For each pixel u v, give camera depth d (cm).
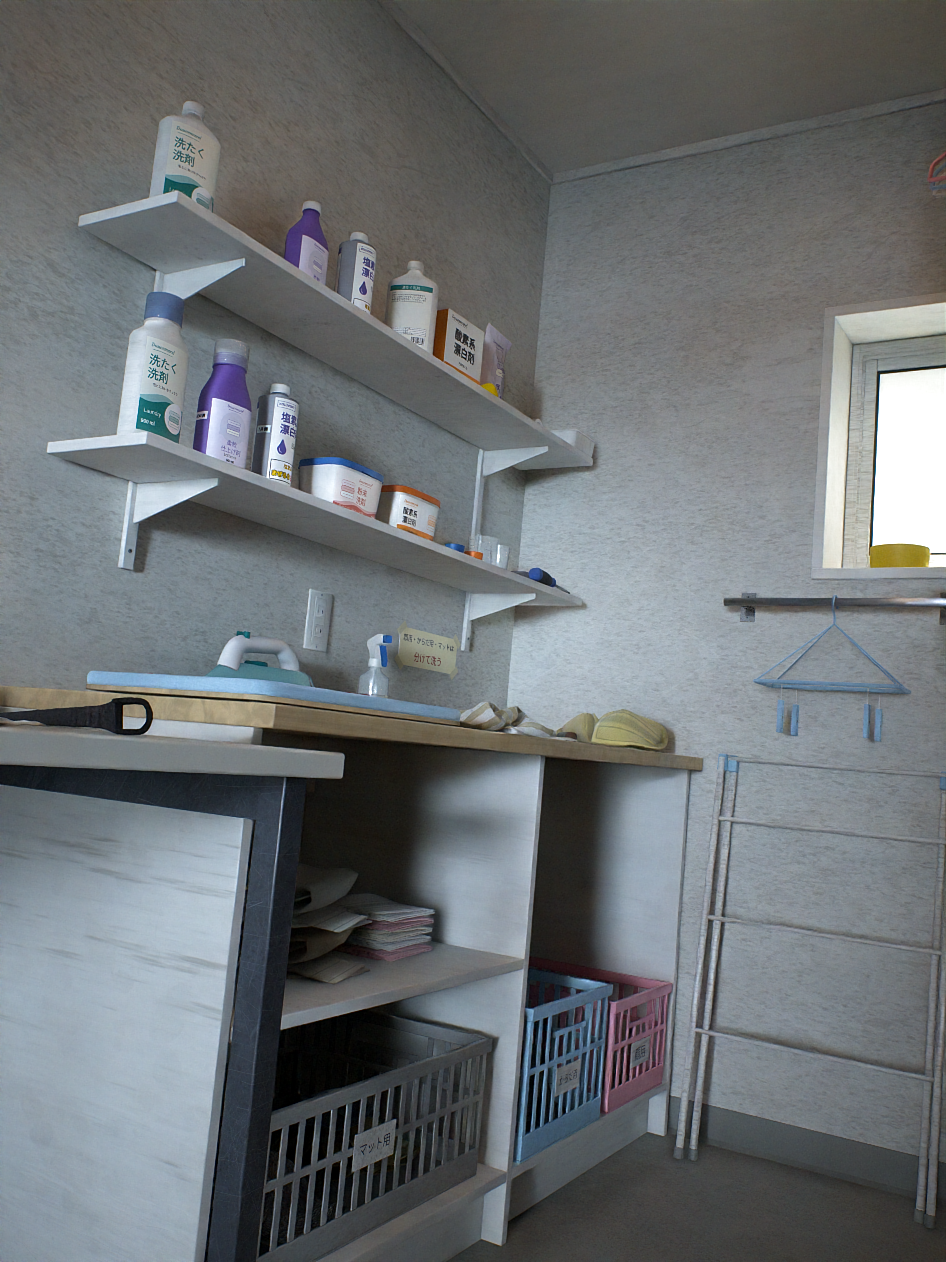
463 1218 182.2
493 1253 182.2
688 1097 236.2
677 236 284.3
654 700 268.7
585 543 284.6
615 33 245.0
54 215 167.9
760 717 255.0
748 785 254.1
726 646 261.6
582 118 278.3
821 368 259.9
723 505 267.2
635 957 257.6
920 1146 214.4
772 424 264.0
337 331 204.1
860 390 271.7
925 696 237.6
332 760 116.8
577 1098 209.5
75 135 171.0
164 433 166.9
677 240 284.2
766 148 275.4
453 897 199.6
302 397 217.7
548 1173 208.3
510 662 290.7
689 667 265.5
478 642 276.6
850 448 270.8
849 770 241.2
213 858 132.0
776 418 263.7
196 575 194.0
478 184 273.7
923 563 246.8
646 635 272.3
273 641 197.1
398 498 216.8
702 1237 195.7
